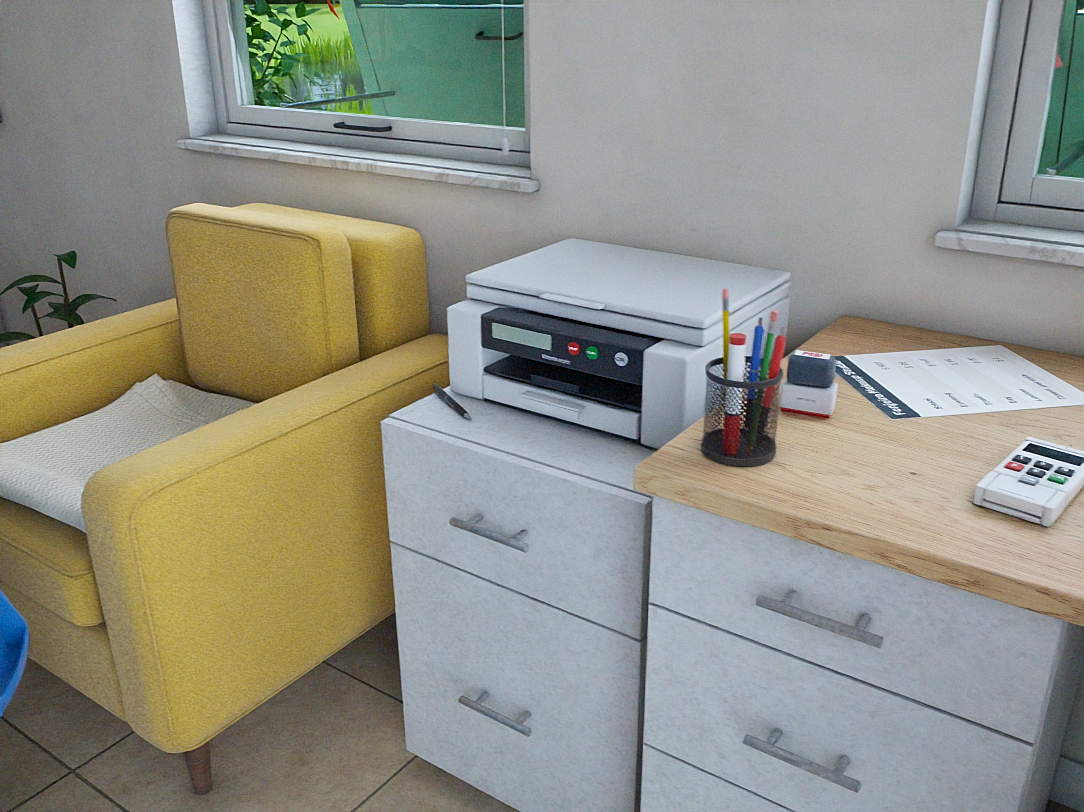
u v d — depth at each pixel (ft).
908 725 3.284
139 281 8.808
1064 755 5.171
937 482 3.378
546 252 5.293
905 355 4.519
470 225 6.378
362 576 5.775
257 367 6.304
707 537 3.520
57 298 9.754
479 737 5.065
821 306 5.171
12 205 9.696
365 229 6.240
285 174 7.245
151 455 4.762
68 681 5.534
